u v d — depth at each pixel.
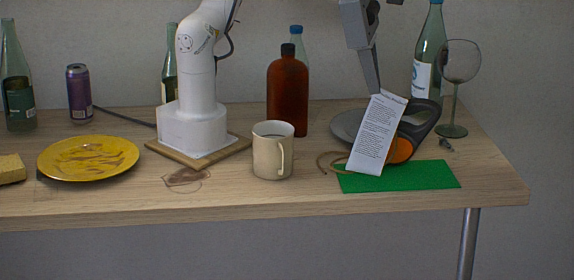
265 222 2.163
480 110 2.096
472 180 1.652
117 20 1.877
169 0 1.872
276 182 1.633
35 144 1.772
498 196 1.617
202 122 1.688
